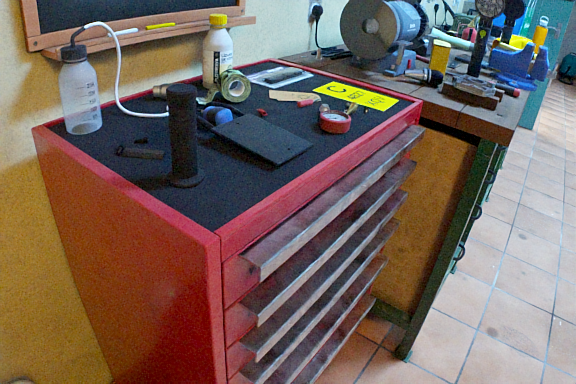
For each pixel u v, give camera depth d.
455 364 1.314
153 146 0.564
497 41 1.567
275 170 0.534
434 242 1.113
